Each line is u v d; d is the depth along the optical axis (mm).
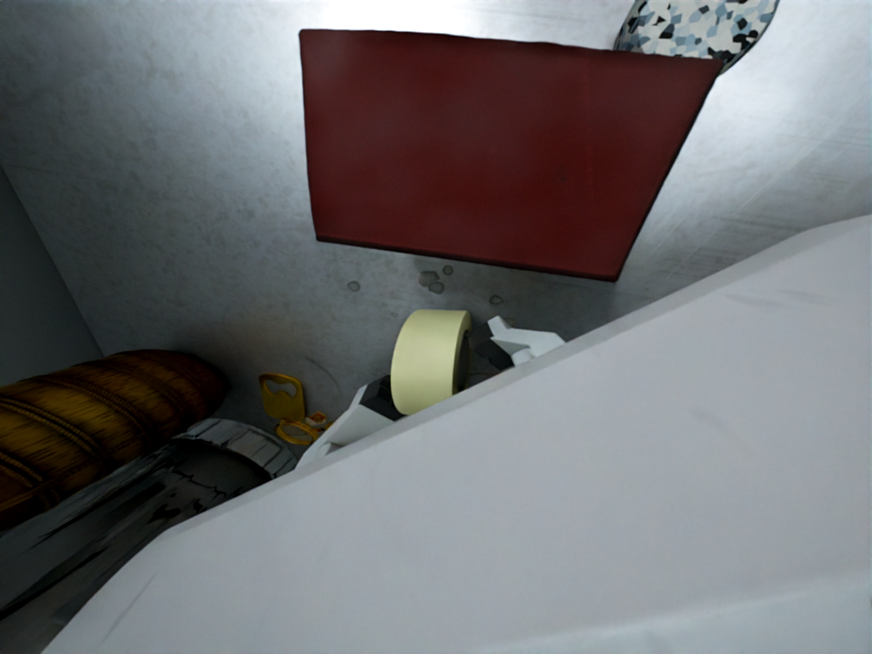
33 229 149
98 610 58
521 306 118
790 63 74
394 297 125
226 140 102
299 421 172
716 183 89
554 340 62
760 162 85
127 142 108
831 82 74
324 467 57
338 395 162
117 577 66
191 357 153
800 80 75
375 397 95
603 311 115
